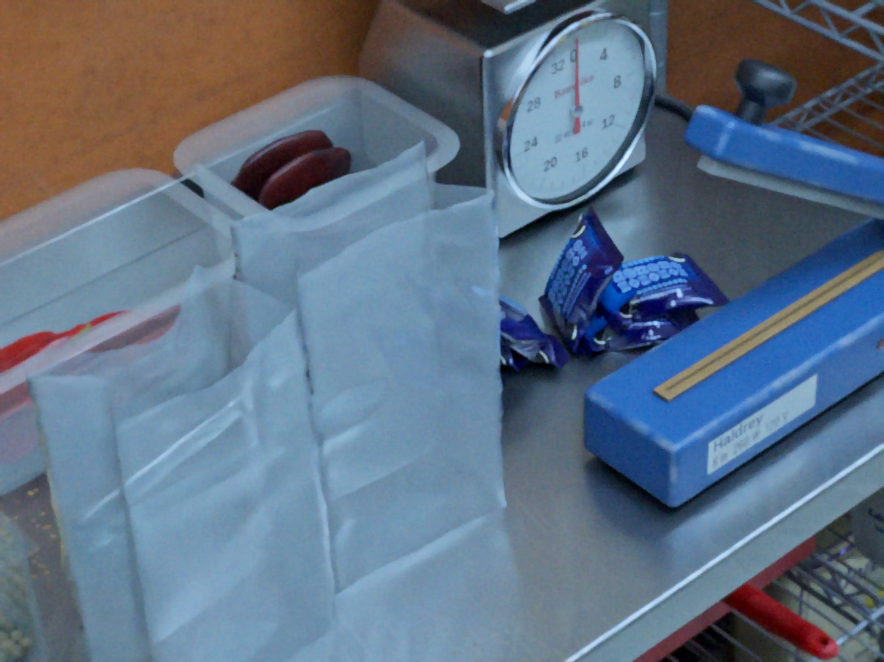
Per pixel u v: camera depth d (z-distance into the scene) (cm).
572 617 129.8
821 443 141.3
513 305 148.7
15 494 140.7
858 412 143.6
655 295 148.6
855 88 218.1
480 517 137.1
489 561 133.9
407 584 132.6
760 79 126.7
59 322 155.2
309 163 156.6
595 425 138.3
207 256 160.9
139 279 159.0
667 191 165.2
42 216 155.4
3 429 142.9
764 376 137.9
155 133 158.9
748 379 137.7
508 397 146.4
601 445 138.7
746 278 155.9
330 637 129.3
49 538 137.2
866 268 146.0
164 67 156.6
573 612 130.1
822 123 217.0
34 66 148.9
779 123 206.4
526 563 133.6
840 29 211.6
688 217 162.3
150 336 147.2
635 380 138.1
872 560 198.7
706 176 166.5
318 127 167.3
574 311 148.0
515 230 161.9
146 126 158.1
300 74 166.0
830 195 138.0
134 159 158.7
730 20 199.1
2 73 147.3
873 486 142.2
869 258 146.9
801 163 132.2
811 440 141.6
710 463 135.9
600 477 139.6
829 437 141.8
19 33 146.8
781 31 205.2
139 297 157.2
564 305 149.0
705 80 200.8
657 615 131.1
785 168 131.3
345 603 131.5
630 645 130.5
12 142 150.6
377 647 128.5
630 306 148.0
